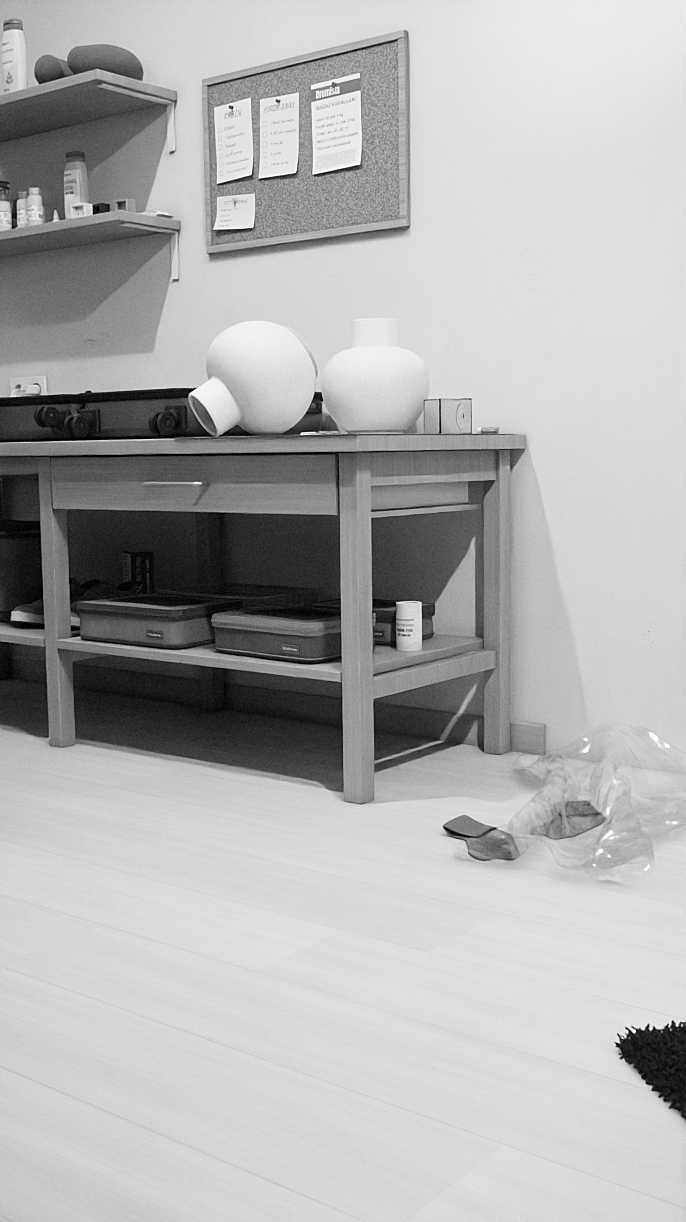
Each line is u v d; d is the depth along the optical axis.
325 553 3.387
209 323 3.549
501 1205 1.241
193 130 3.514
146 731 3.371
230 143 3.424
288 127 3.304
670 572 2.820
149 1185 1.284
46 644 3.187
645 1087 1.465
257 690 3.563
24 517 4.098
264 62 3.346
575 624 2.971
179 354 3.628
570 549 2.959
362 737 2.634
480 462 2.927
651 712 2.880
